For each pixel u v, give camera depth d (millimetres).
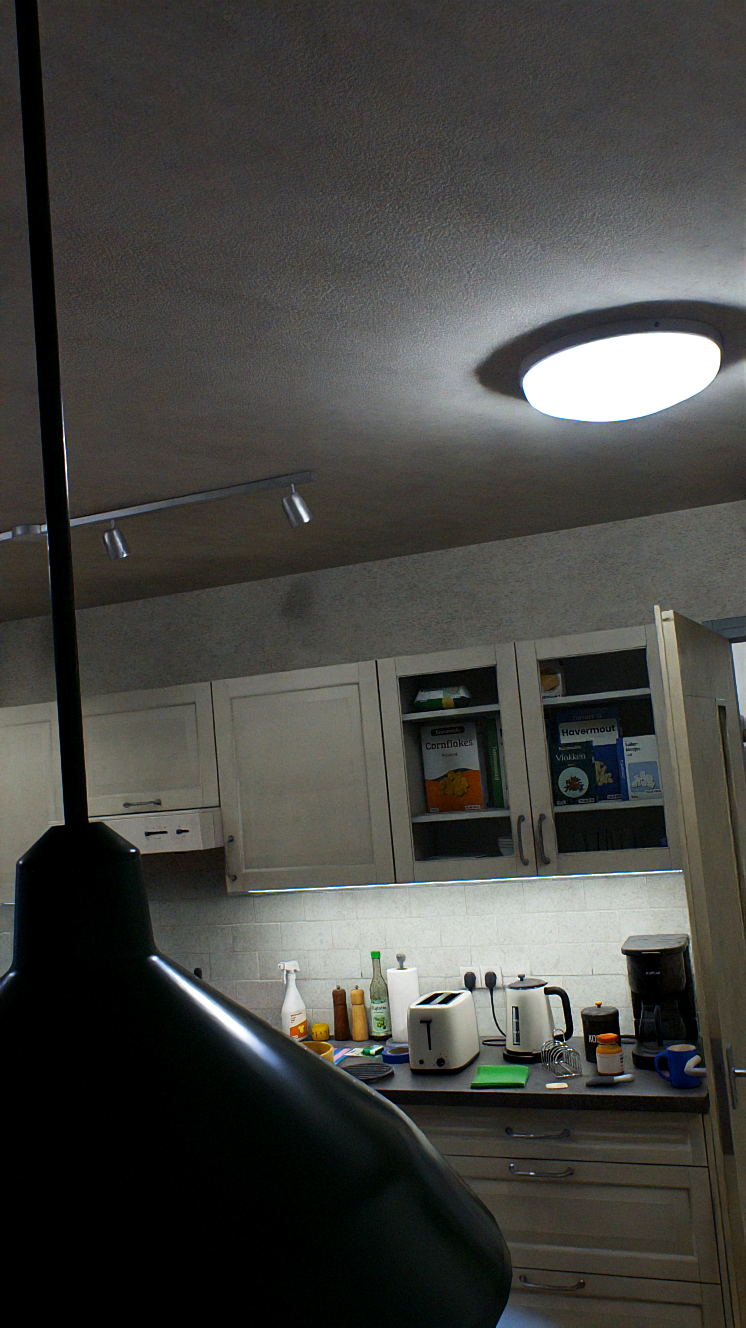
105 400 2150
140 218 1483
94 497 2834
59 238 1516
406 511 3289
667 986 3189
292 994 3933
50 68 1163
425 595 3927
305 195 1461
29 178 594
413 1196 495
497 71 1235
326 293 1763
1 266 1580
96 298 1708
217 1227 432
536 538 3788
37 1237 419
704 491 3372
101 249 1557
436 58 1203
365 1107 540
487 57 1209
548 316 1933
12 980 532
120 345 1894
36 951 531
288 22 1125
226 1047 516
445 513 3359
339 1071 574
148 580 3997
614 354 1993
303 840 3666
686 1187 2940
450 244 1634
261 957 4091
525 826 3389
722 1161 2535
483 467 2878
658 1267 2954
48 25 1098
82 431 2319
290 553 3745
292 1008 3913
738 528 3541
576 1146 3052
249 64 1185
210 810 3733
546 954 3697
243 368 2048
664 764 3244
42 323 586
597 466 2968
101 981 522
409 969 3764
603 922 3632
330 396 2240
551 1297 3061
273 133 1315
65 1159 446
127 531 3229
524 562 3799
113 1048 492
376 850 3566
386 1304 440
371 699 3602
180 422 2317
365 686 3612
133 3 1078
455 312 1881
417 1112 3228
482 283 1777
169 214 1479
